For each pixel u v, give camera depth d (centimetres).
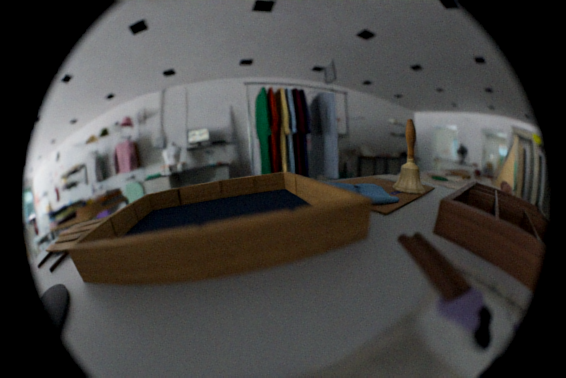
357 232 14.3
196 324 6.8
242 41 132.8
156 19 40.5
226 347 5.7
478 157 228.3
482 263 6.4
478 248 7.5
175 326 6.3
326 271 11.4
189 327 6.5
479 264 6.6
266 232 11.2
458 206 10.1
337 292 9.2
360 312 7.4
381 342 5.1
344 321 7.1
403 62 146.8
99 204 79.4
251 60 186.6
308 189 24.4
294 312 8.1
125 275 8.1
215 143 239.5
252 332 6.8
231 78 238.1
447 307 5.2
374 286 9.1
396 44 108.5
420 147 444.2
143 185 234.4
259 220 11.0
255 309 8.4
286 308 8.4
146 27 42.7
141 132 206.9
